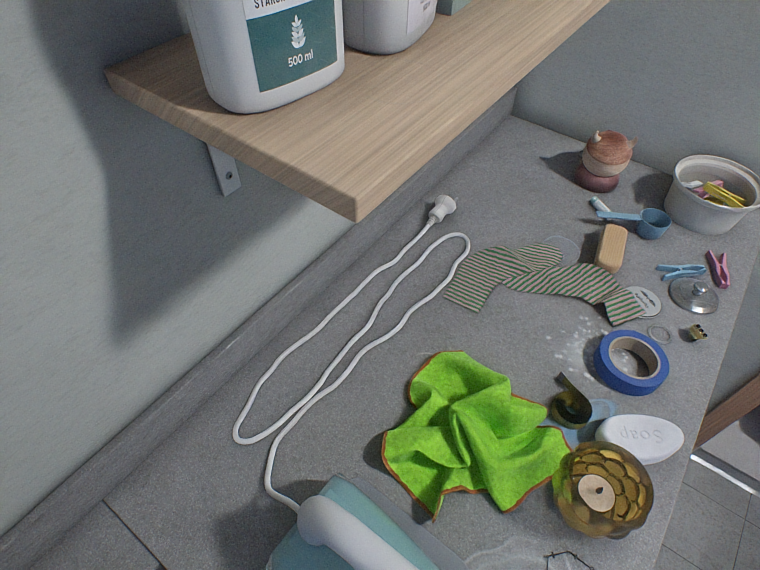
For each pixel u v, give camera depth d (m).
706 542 1.284
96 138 0.346
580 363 0.642
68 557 0.491
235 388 0.613
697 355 0.652
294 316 0.679
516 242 0.784
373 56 0.339
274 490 0.535
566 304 0.705
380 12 0.315
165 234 0.439
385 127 0.283
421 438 0.538
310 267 0.665
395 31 0.326
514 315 0.691
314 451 0.563
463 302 0.702
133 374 0.492
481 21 0.378
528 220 0.818
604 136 0.818
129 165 0.377
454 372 0.616
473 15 0.385
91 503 0.513
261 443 0.568
